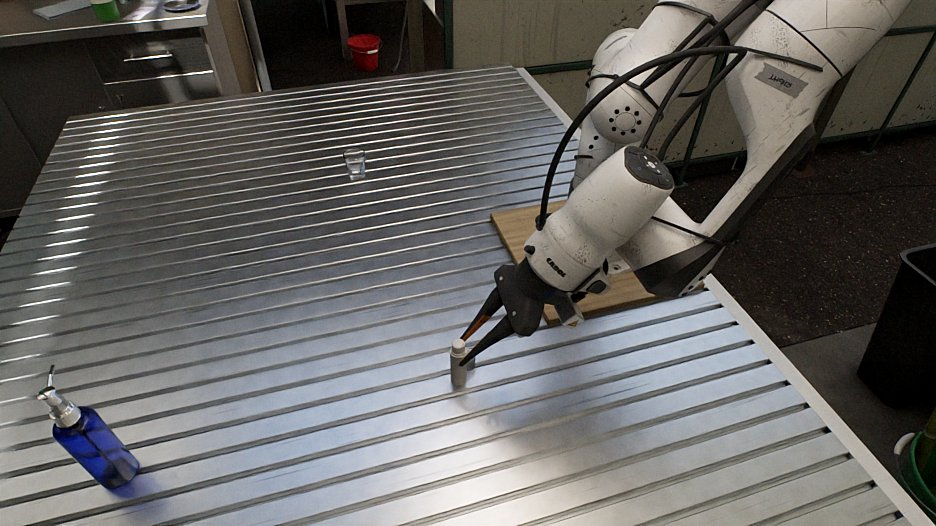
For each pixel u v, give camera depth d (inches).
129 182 48.58
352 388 32.63
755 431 30.59
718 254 25.28
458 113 58.44
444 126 56.24
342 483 28.30
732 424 30.93
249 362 33.99
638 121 28.83
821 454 29.54
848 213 97.99
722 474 28.72
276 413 31.68
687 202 100.09
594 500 27.70
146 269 40.35
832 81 21.76
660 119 29.67
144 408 31.48
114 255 41.32
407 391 32.50
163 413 31.38
